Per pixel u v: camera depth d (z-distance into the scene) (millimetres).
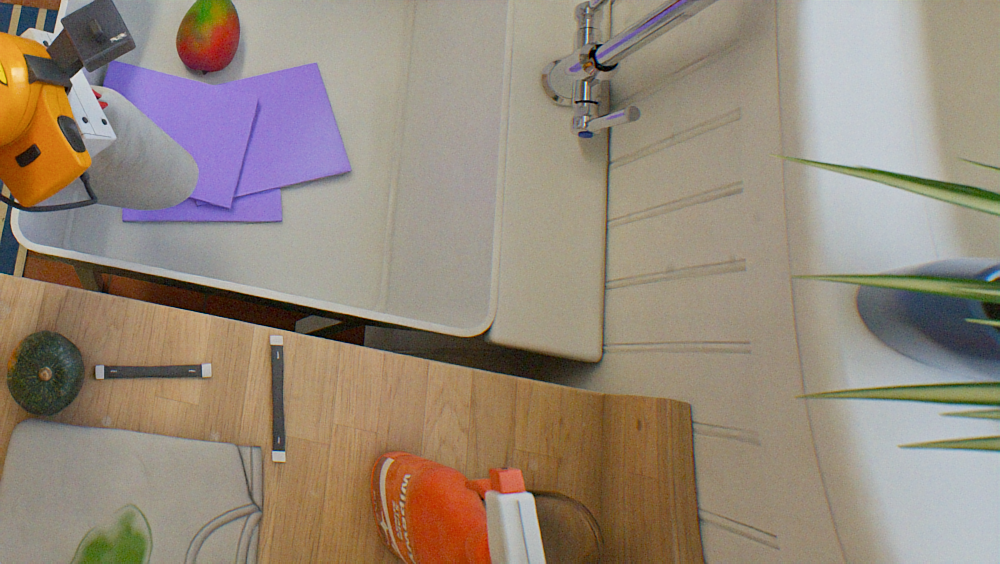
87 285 1533
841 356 511
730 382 651
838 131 551
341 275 1154
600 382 827
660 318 749
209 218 1171
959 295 415
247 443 774
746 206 642
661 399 693
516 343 829
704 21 763
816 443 513
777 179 617
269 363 795
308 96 1213
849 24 573
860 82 561
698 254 712
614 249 847
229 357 797
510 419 776
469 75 1006
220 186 1163
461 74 1032
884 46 568
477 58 993
